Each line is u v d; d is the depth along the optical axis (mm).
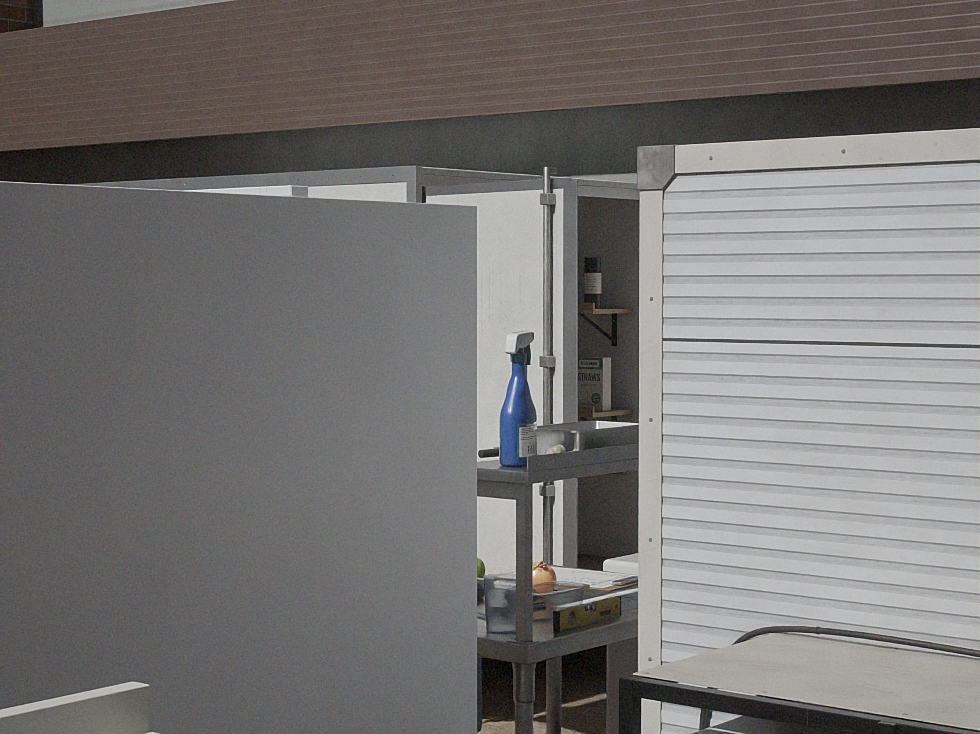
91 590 2370
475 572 2969
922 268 2883
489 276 5920
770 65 6813
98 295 2366
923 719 2435
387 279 2789
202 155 9187
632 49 7199
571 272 5628
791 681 2668
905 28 6467
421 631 2871
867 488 2956
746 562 3103
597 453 3775
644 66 7166
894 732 2415
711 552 3146
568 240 5634
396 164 8372
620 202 7326
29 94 9594
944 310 2862
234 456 2556
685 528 3178
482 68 7677
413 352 2839
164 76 8927
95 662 2378
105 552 2386
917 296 2890
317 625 2692
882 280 2929
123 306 2398
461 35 7742
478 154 8067
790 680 2674
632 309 7301
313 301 2668
